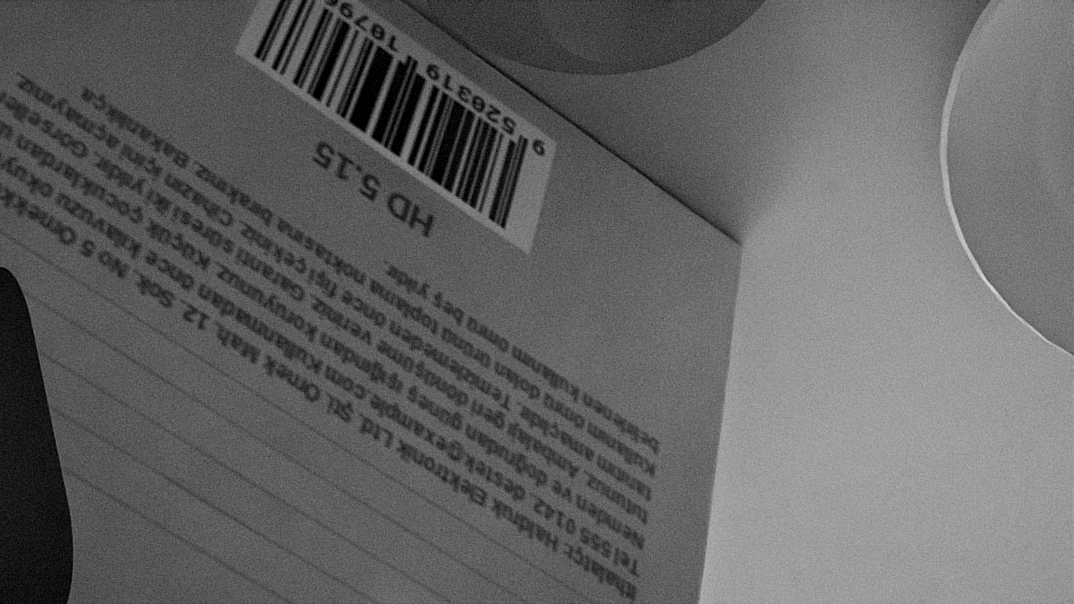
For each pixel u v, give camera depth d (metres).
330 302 0.261
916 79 0.304
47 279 0.233
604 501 0.273
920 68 0.303
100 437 0.225
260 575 0.229
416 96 0.297
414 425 0.258
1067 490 0.357
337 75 0.288
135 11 0.268
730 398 0.355
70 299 0.233
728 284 0.321
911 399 0.348
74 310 0.233
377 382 0.258
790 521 0.374
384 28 0.301
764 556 0.381
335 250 0.267
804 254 0.330
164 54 0.267
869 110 0.309
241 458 0.237
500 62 0.314
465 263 0.283
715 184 0.323
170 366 0.238
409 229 0.279
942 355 0.340
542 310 0.287
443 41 0.309
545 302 0.289
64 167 0.244
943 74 0.303
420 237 0.280
